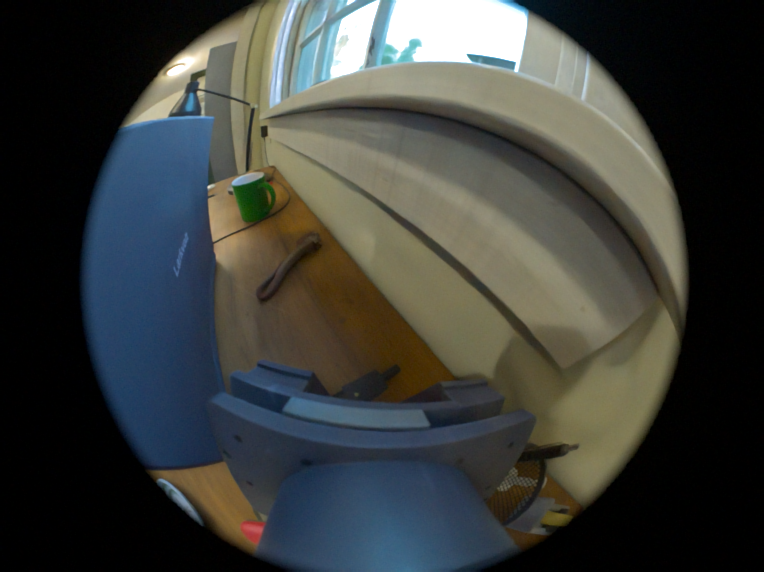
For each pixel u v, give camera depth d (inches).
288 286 9.45
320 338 7.94
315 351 7.49
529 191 2.55
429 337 8.57
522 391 4.82
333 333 8.24
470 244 4.26
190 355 3.04
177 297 3.03
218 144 28.78
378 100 2.80
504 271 3.74
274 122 14.76
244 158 34.74
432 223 4.97
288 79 12.22
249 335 7.12
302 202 15.80
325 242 12.37
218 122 23.57
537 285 3.13
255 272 9.57
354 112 5.10
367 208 8.40
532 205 2.63
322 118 6.84
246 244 10.96
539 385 4.13
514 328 4.62
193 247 4.85
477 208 3.69
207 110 17.75
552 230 2.47
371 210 8.21
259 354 6.70
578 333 2.41
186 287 3.86
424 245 6.52
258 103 25.41
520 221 2.99
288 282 9.62
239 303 8.03
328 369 7.08
